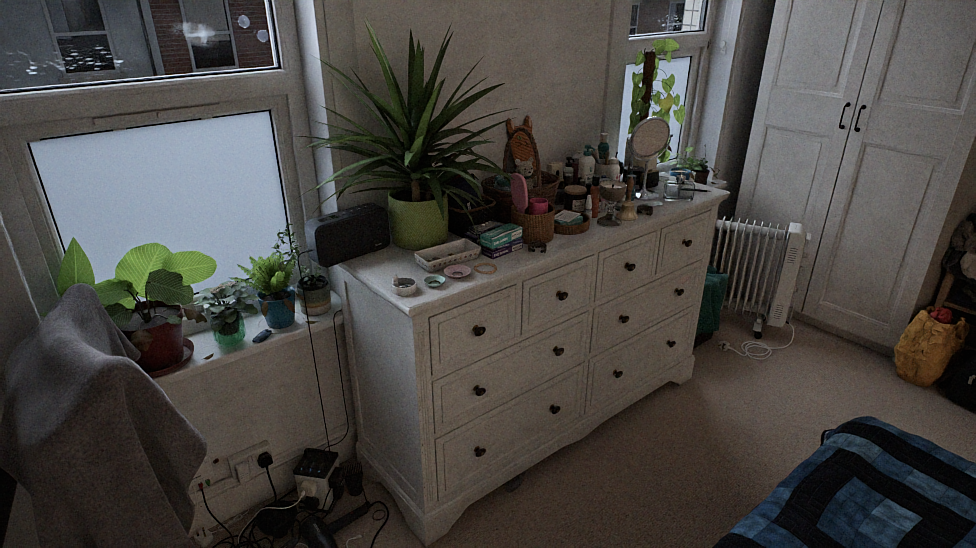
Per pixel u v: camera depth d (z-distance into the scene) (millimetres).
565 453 2533
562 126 2640
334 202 2075
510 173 2368
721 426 2687
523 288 1984
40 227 1688
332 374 2318
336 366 2317
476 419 2066
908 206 2878
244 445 2180
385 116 1930
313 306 2129
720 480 2401
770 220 3429
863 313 3180
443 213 1864
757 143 3355
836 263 3215
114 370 1216
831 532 1480
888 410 2789
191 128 1866
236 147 1970
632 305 2449
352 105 1968
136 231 1869
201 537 2112
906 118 2779
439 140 2043
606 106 2746
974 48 2529
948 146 2686
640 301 2477
